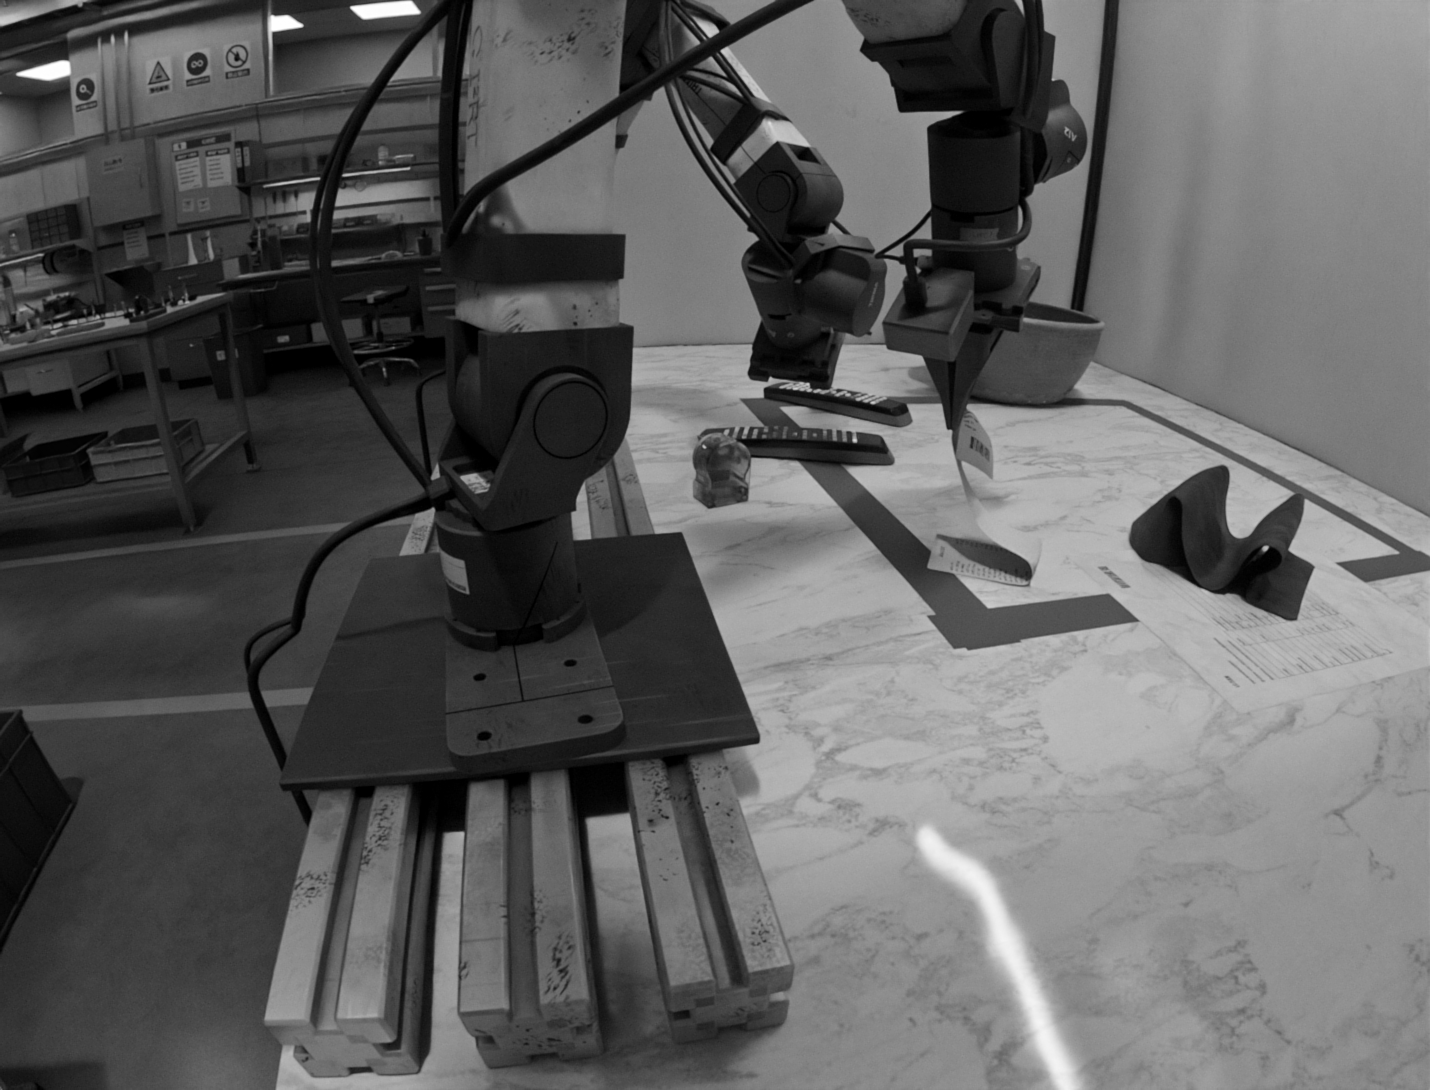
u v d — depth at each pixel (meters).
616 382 0.293
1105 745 0.357
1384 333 0.746
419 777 0.261
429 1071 0.196
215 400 4.205
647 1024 0.222
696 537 0.556
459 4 0.232
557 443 0.280
